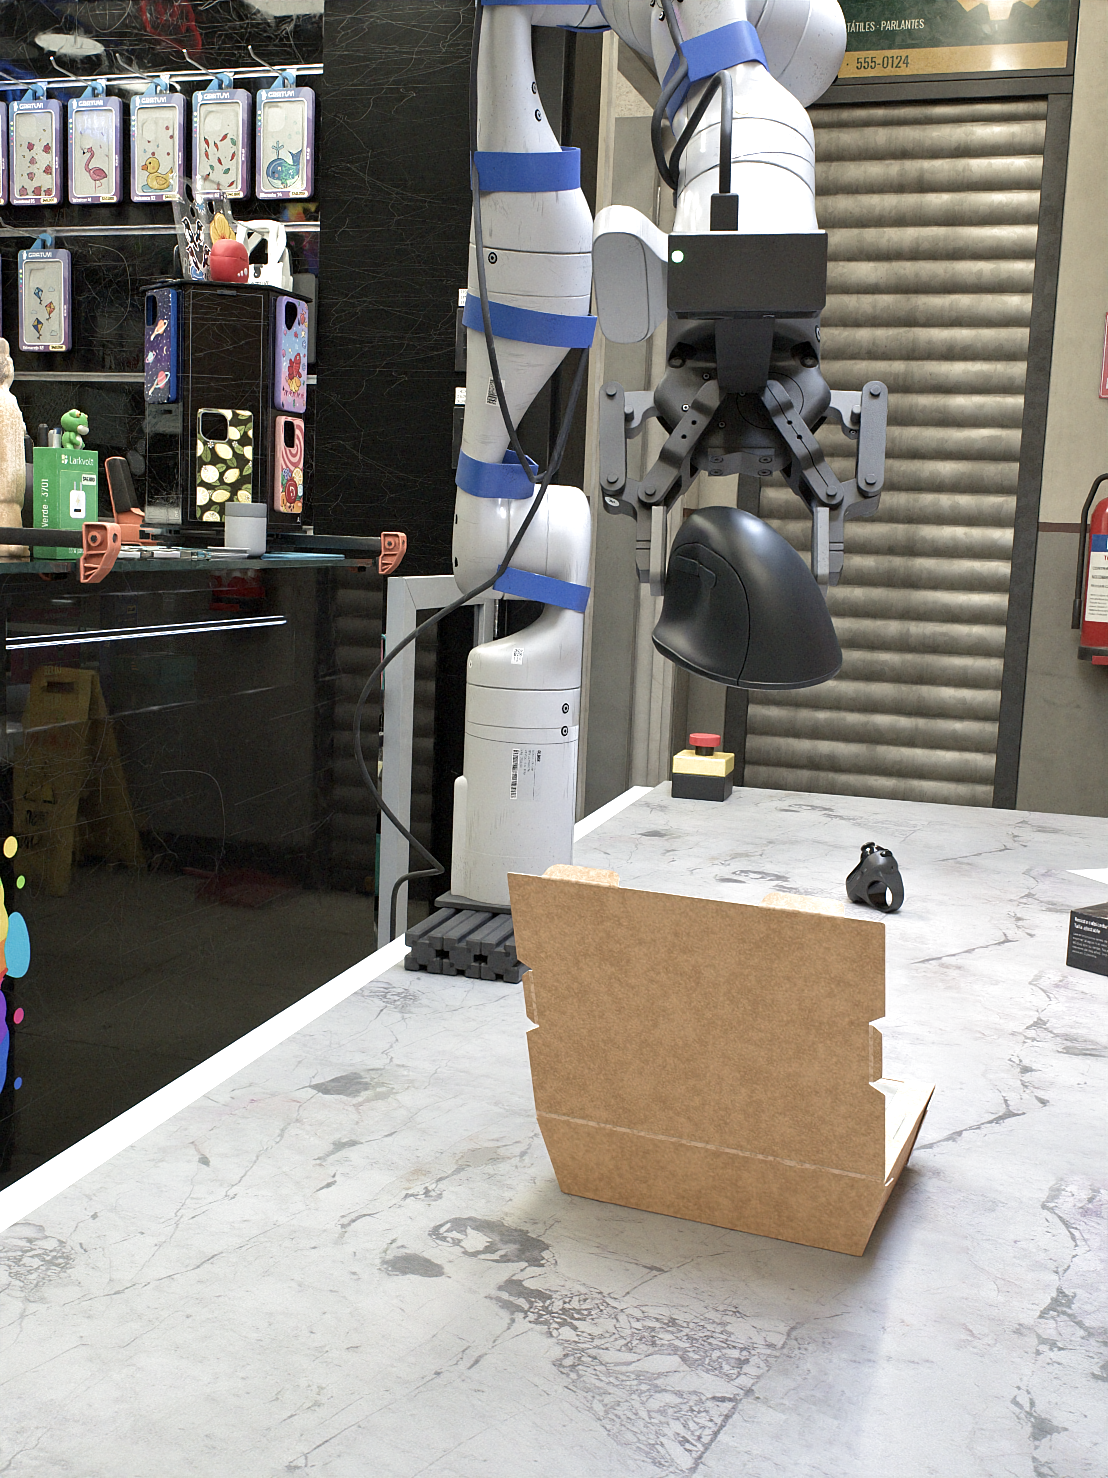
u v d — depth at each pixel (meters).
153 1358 0.614
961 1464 0.566
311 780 2.247
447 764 2.752
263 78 2.969
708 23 0.785
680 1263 0.713
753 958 0.680
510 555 1.185
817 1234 0.731
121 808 1.782
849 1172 0.711
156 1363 0.611
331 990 1.117
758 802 1.976
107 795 1.753
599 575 3.848
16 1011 1.622
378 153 2.916
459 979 1.147
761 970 0.681
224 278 2.211
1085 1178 0.830
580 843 1.668
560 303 1.129
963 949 1.294
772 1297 0.685
